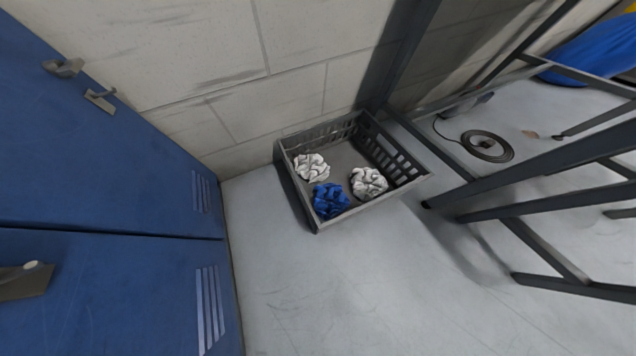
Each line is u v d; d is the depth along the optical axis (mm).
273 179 693
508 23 598
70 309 141
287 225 583
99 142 223
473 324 415
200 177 455
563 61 835
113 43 251
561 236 508
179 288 254
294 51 371
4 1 190
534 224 531
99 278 167
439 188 621
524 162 307
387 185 584
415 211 580
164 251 254
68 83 214
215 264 369
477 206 575
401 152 511
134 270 202
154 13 242
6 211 129
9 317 113
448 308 435
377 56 479
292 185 671
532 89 901
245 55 337
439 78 720
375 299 455
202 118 416
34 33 215
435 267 486
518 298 436
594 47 755
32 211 142
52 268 139
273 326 438
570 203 315
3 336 109
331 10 333
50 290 135
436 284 464
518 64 945
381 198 412
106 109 252
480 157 678
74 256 156
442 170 663
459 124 794
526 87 914
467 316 424
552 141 704
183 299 253
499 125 774
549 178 613
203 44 295
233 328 341
